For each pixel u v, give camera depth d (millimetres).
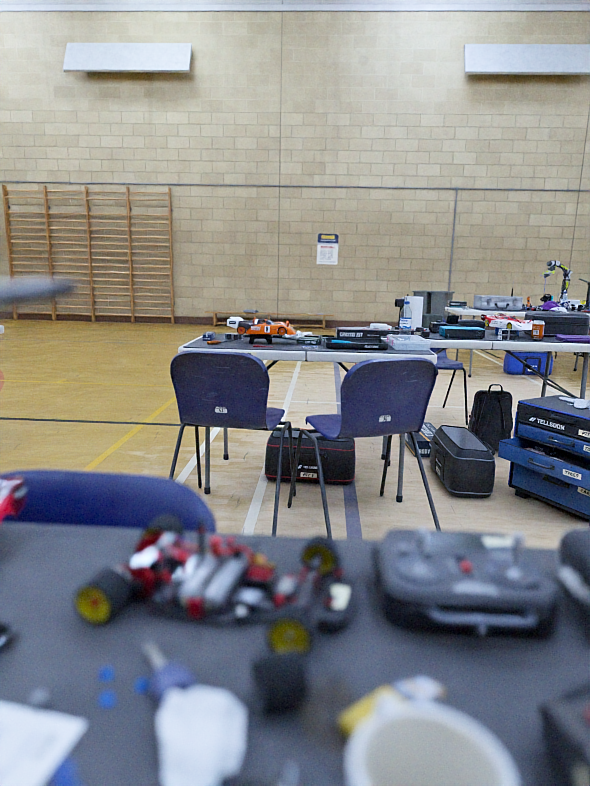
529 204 10707
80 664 489
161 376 5760
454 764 318
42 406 4397
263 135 10702
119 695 455
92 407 4402
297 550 700
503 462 3313
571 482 2373
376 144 10626
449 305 6496
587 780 333
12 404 4439
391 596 547
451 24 10123
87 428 3819
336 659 503
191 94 10616
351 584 595
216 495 2725
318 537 648
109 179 11033
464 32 10139
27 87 10749
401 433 2434
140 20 10389
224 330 10456
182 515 801
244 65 10457
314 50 10337
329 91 10473
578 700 461
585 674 491
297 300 11345
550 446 2593
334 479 2868
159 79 10590
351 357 2520
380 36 10228
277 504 2270
